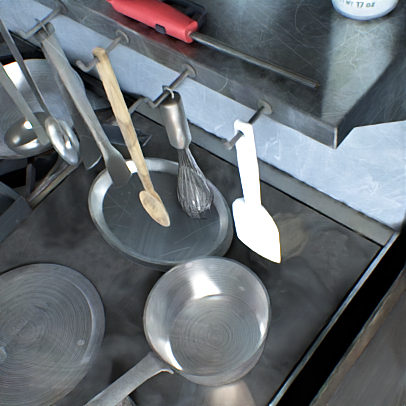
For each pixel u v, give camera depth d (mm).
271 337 995
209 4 681
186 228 1102
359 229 1077
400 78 696
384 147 916
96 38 1260
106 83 714
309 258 1060
